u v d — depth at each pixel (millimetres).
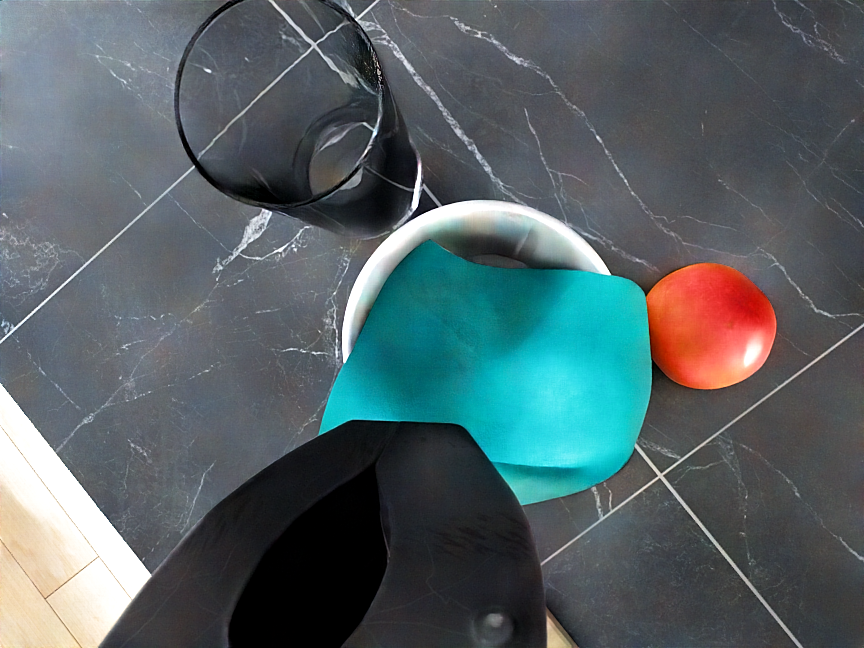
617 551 304
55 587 1338
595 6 293
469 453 127
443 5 300
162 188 319
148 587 92
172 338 323
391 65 304
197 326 321
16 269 330
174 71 315
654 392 299
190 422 324
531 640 80
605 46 293
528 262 285
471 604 86
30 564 1342
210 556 97
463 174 303
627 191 295
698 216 293
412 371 218
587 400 201
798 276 289
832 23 282
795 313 290
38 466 1328
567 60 295
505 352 224
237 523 105
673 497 300
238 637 89
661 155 293
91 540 1324
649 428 300
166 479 327
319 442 135
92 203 323
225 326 319
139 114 318
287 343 316
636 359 198
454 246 263
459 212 205
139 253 322
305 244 313
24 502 1336
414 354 222
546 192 299
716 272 256
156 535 329
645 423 300
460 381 222
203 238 318
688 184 292
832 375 290
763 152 288
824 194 286
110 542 1320
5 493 1339
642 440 301
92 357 328
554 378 209
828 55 283
